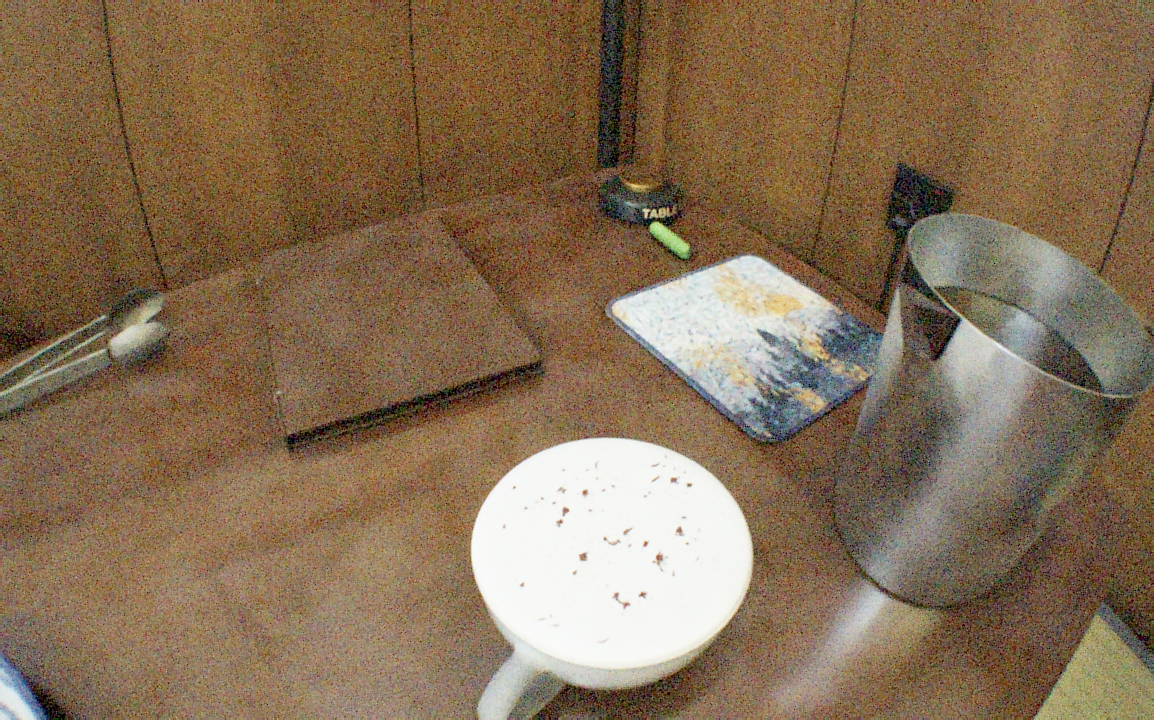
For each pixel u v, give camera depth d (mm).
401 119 950
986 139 580
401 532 295
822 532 293
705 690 231
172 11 656
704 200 1087
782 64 820
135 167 752
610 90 868
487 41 944
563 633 185
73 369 360
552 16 971
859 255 825
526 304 448
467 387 375
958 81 583
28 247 699
